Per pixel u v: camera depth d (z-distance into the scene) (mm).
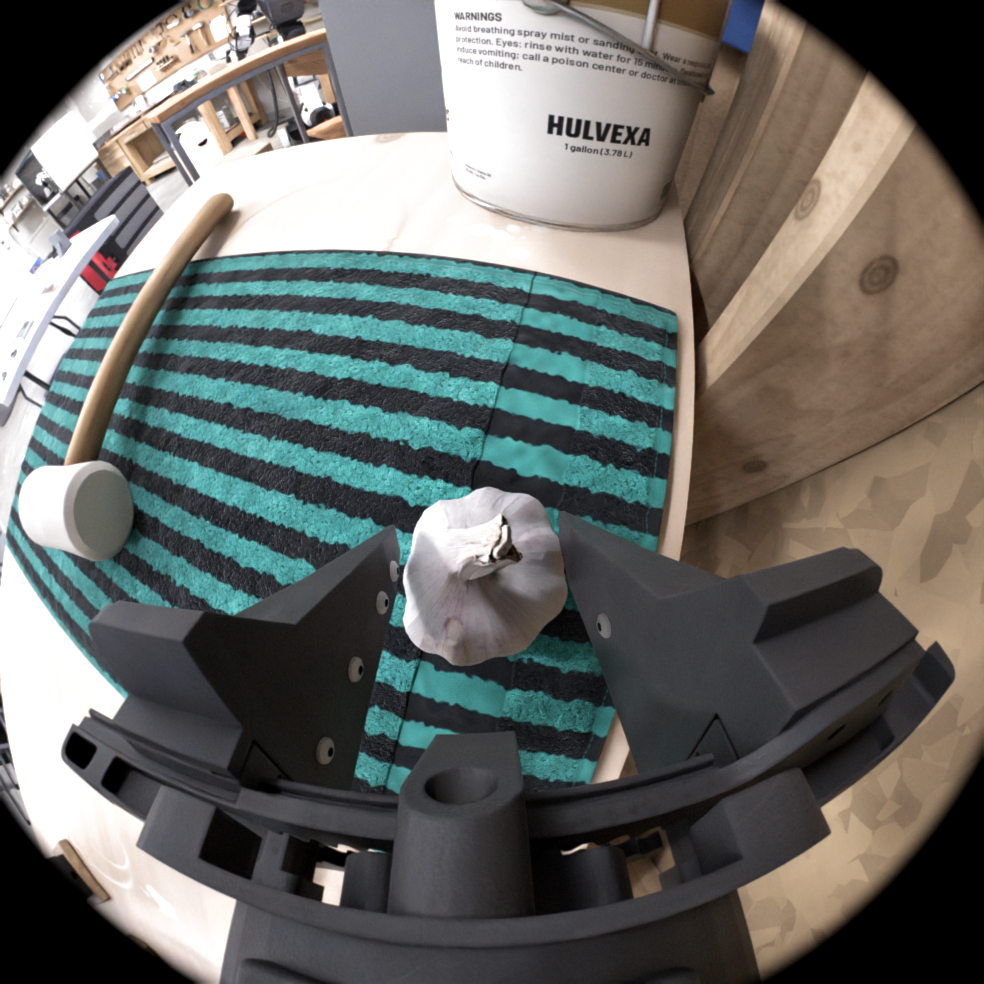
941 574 82
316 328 182
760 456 227
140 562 152
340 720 67
